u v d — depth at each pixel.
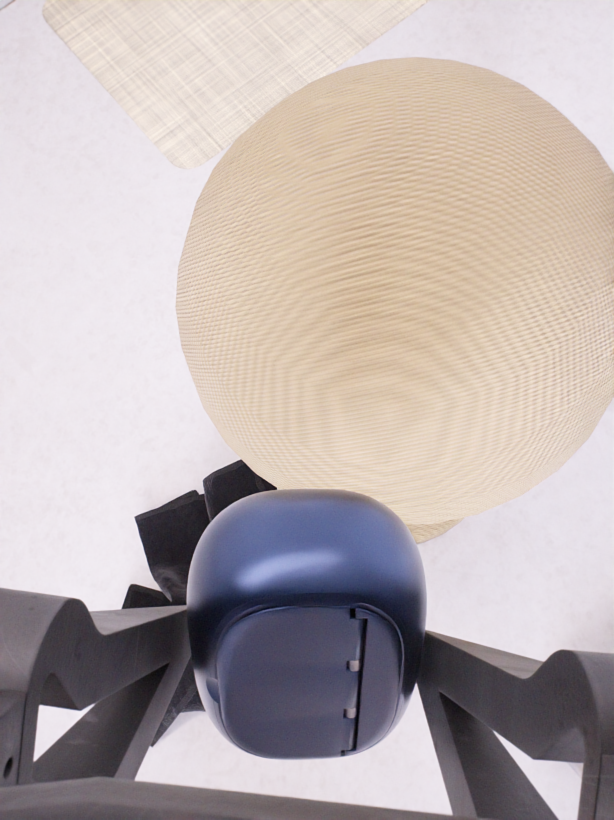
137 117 0.574
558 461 0.234
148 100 0.578
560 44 0.556
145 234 0.543
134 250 0.540
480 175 0.190
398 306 0.188
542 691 0.093
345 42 0.576
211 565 0.124
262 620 0.119
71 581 0.470
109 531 0.477
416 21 0.577
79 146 0.574
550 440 0.217
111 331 0.522
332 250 0.191
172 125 0.569
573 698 0.085
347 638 0.123
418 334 0.189
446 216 0.186
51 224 0.555
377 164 0.191
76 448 0.497
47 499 0.488
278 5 0.594
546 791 0.406
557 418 0.210
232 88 0.573
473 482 0.219
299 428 0.212
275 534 0.123
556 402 0.206
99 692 0.101
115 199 0.555
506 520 0.453
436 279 0.186
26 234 0.554
